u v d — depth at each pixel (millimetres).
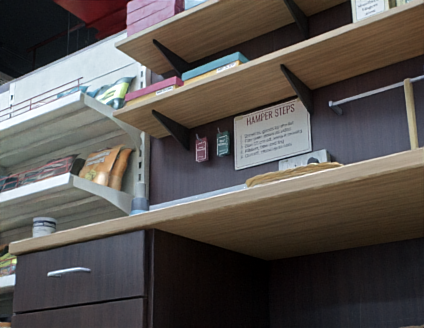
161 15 1933
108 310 1334
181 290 1385
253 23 1923
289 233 1435
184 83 1823
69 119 2109
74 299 1403
